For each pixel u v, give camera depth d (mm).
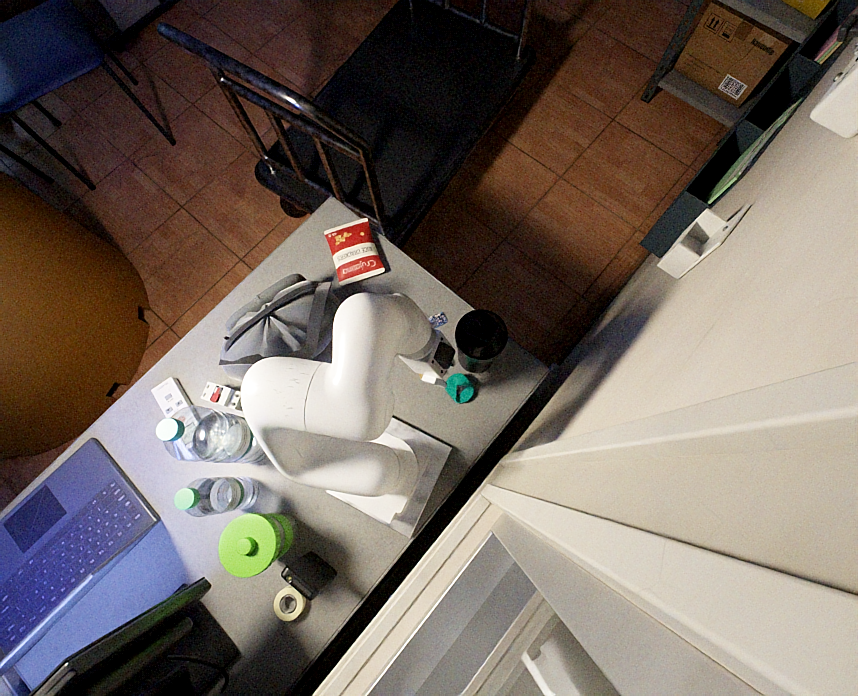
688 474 160
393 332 475
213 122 2114
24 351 1318
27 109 2176
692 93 1908
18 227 1291
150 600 862
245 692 814
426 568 615
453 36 1834
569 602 250
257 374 482
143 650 572
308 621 843
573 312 1785
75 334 1468
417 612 602
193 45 992
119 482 911
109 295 1618
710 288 404
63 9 1705
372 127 1718
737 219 520
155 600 862
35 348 1346
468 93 1749
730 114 1871
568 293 1809
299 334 878
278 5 2313
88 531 885
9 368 1298
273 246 1916
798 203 349
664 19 2198
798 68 1050
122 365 1696
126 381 1742
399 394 959
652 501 169
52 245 1405
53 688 438
